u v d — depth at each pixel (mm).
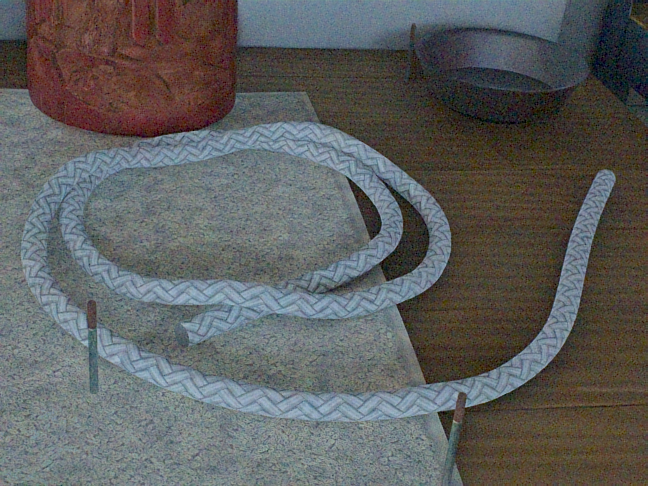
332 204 535
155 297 431
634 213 564
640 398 424
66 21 559
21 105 605
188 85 579
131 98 568
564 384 427
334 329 439
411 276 463
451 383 398
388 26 741
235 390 383
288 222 515
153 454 365
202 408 388
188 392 387
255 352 421
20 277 453
